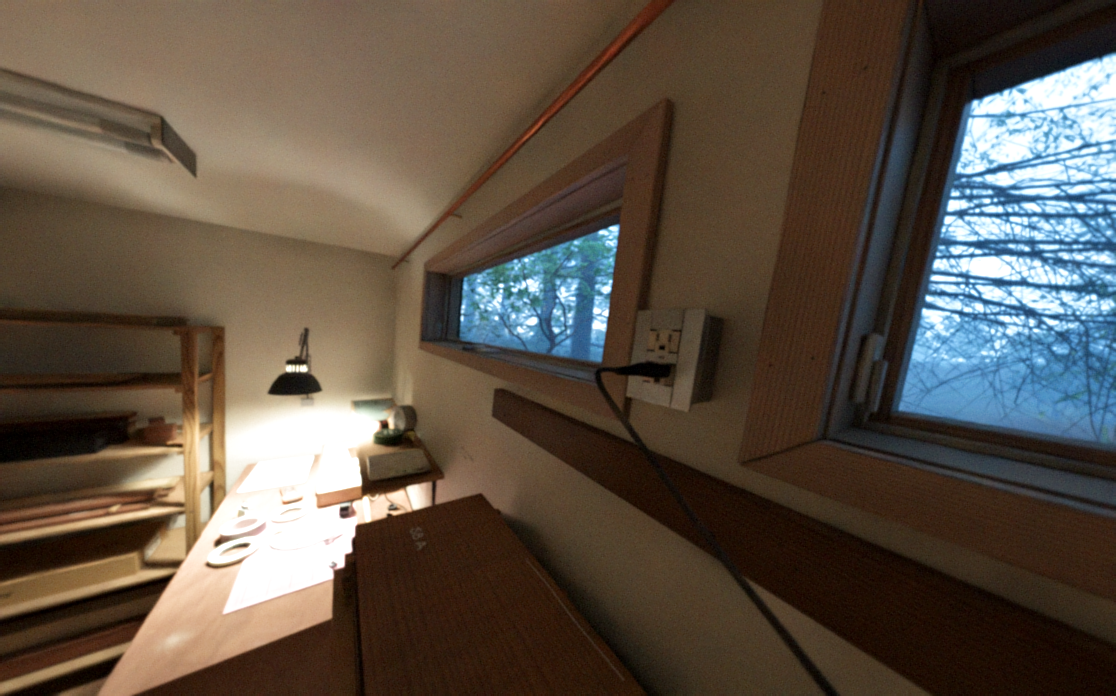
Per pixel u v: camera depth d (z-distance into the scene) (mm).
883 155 200
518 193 621
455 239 961
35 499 1190
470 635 336
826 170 212
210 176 954
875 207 203
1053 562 141
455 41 452
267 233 1569
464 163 784
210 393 1542
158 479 1385
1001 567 161
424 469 983
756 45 265
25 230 1190
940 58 223
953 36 207
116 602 1281
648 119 338
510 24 421
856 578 191
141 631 760
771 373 235
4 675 1110
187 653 718
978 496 158
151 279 1381
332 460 1609
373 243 1634
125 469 1424
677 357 266
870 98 195
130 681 657
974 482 160
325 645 841
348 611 444
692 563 300
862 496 193
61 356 1279
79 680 1214
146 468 1460
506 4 396
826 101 213
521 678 298
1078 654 134
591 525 419
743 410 266
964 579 171
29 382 1035
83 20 457
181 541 1450
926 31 201
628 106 384
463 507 576
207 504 1599
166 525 1527
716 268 288
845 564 195
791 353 225
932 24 201
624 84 391
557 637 340
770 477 248
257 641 754
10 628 1153
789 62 245
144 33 472
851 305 211
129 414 1308
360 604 365
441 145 712
